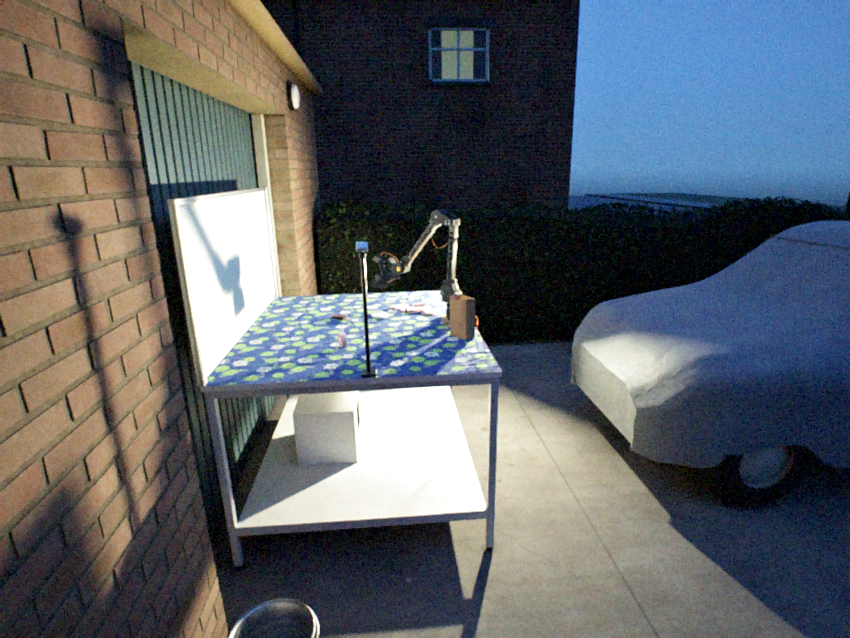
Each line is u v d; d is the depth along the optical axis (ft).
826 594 6.447
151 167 6.186
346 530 7.904
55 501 3.068
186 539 5.012
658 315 9.761
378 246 15.044
